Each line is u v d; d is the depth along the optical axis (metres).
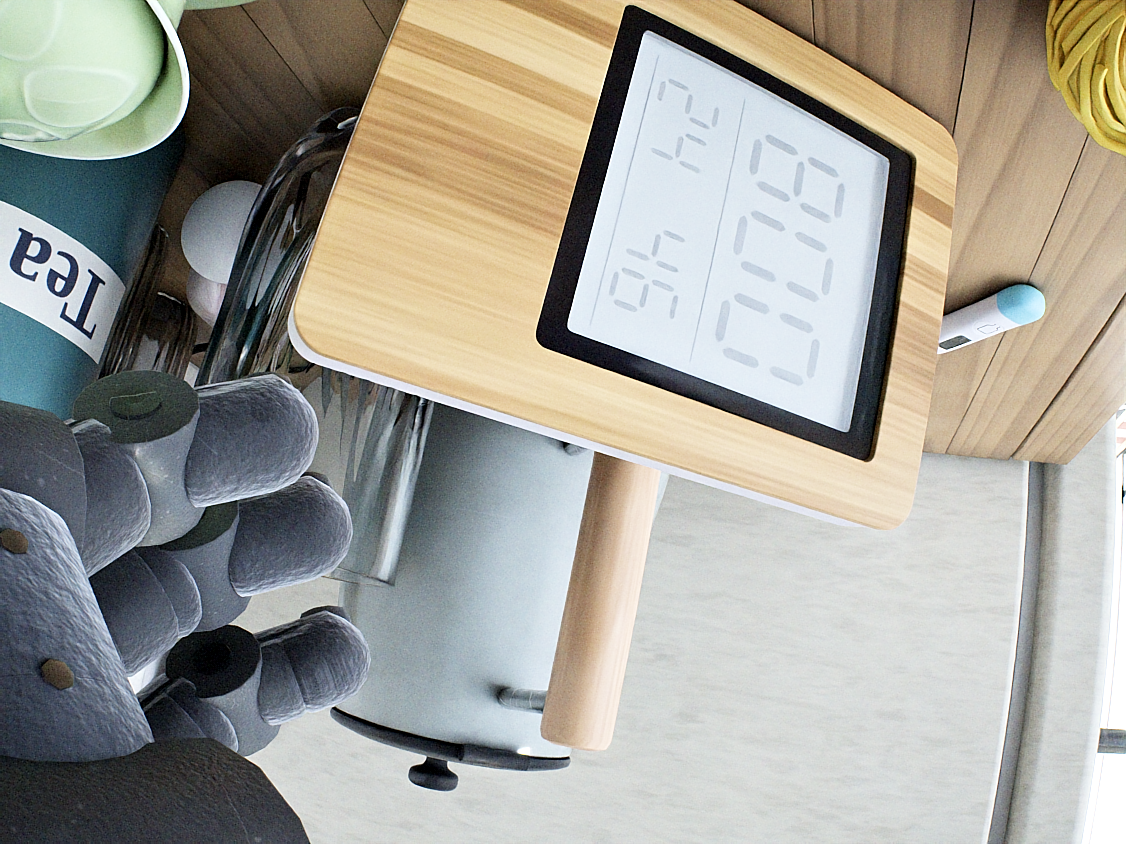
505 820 0.501
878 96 0.213
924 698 0.459
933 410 0.429
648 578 0.532
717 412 0.187
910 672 0.466
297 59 0.256
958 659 0.460
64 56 0.131
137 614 0.100
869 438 0.204
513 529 0.341
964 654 0.460
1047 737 0.427
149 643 0.102
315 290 0.158
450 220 0.168
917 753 0.448
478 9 0.173
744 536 0.524
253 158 0.322
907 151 0.217
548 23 0.179
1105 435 0.476
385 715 0.334
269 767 0.554
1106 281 0.274
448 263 0.167
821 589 0.499
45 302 0.242
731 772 0.476
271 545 0.115
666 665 0.509
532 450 0.346
